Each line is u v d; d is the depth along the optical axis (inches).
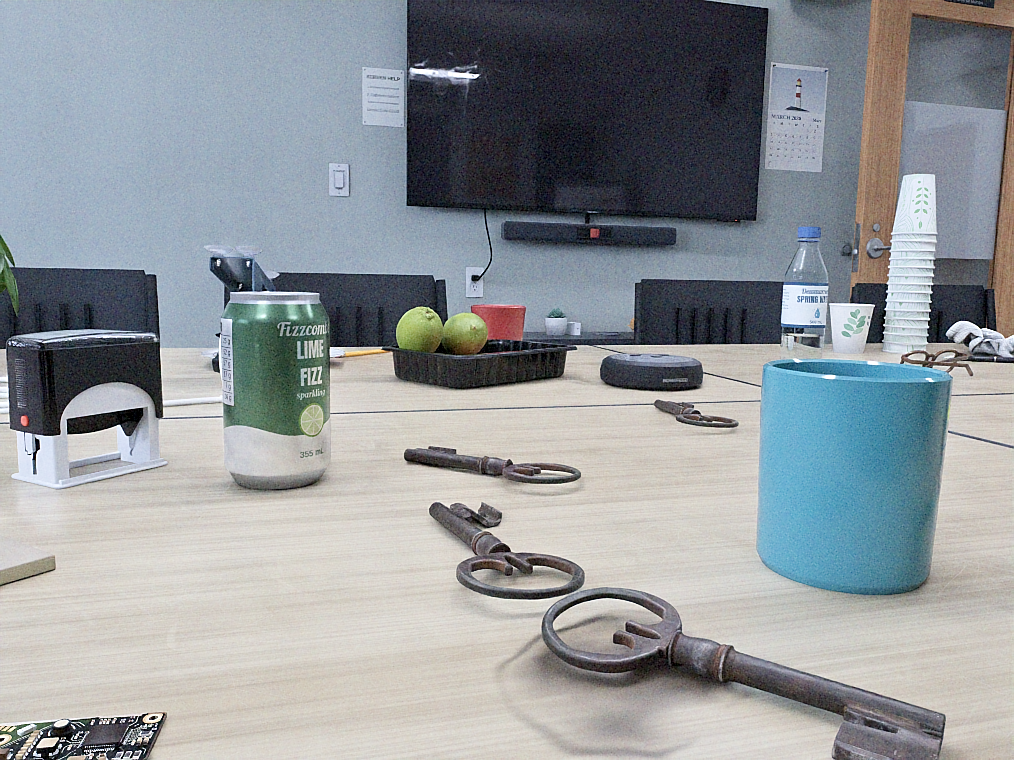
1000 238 139.32
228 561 14.90
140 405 21.45
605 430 28.19
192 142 108.46
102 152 105.61
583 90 119.57
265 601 13.14
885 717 9.47
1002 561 15.71
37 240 104.82
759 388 39.71
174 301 110.42
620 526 17.44
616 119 121.60
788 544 14.43
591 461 23.46
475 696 10.32
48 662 10.99
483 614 12.81
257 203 111.77
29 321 62.82
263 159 111.25
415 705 10.08
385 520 17.53
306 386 19.51
